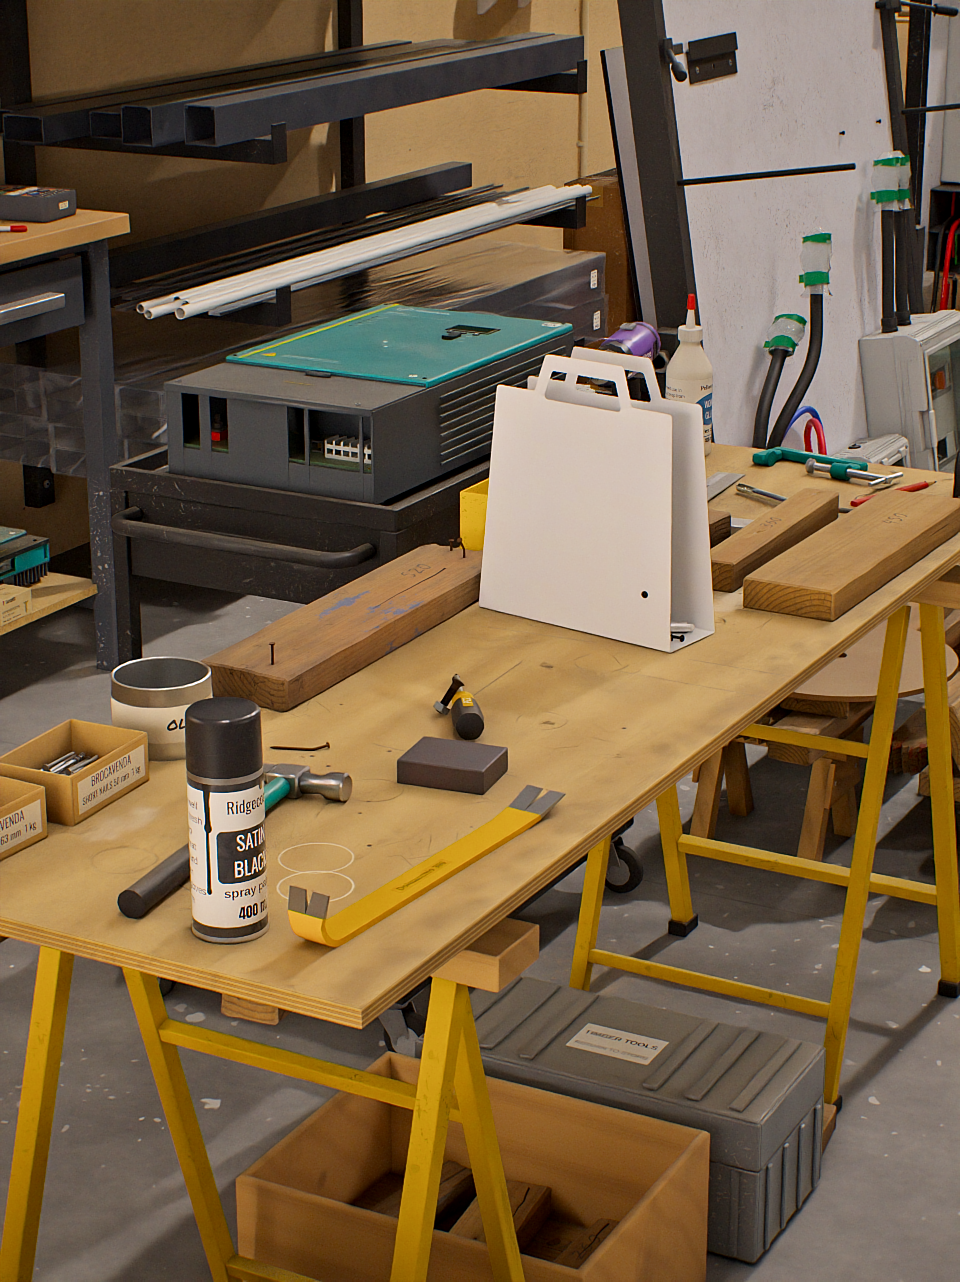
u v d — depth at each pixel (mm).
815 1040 3578
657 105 4520
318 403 3285
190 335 5603
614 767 2507
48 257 4686
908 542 3117
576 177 7815
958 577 3287
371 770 2501
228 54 6108
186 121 5037
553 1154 3043
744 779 4313
